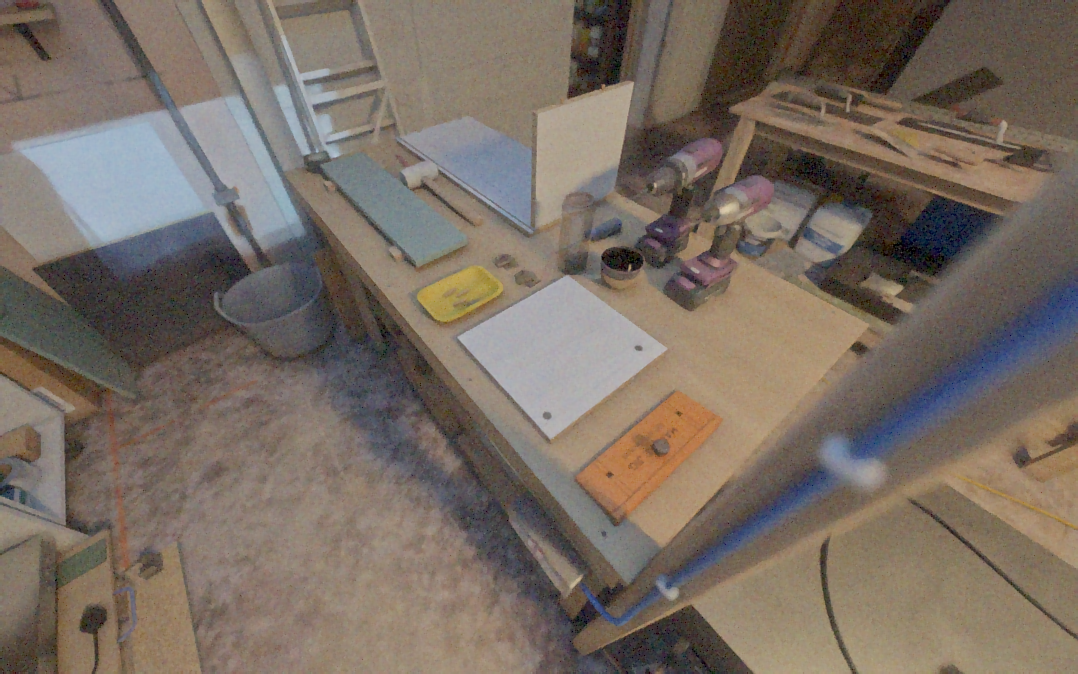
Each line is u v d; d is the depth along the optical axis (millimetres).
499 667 1090
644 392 676
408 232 942
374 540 1309
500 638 1132
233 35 1431
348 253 973
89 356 1598
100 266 1584
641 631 735
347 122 1944
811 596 619
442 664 1096
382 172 1146
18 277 1524
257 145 1772
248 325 1588
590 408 637
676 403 648
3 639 952
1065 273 107
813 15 4029
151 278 1698
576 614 1055
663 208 2616
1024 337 112
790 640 584
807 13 3938
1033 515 1322
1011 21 2854
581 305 793
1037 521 1310
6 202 1387
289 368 1791
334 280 1561
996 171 1217
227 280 1872
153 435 1580
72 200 1481
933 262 1795
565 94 2668
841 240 1769
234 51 1452
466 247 959
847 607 609
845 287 1682
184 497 1415
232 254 1837
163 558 1271
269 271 1831
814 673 559
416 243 912
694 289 777
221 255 1813
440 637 1136
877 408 162
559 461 597
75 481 1461
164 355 1856
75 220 1510
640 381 691
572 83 3980
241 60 1474
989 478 1406
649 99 3239
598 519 542
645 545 519
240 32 1443
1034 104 2872
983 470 1425
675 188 751
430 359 802
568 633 1136
